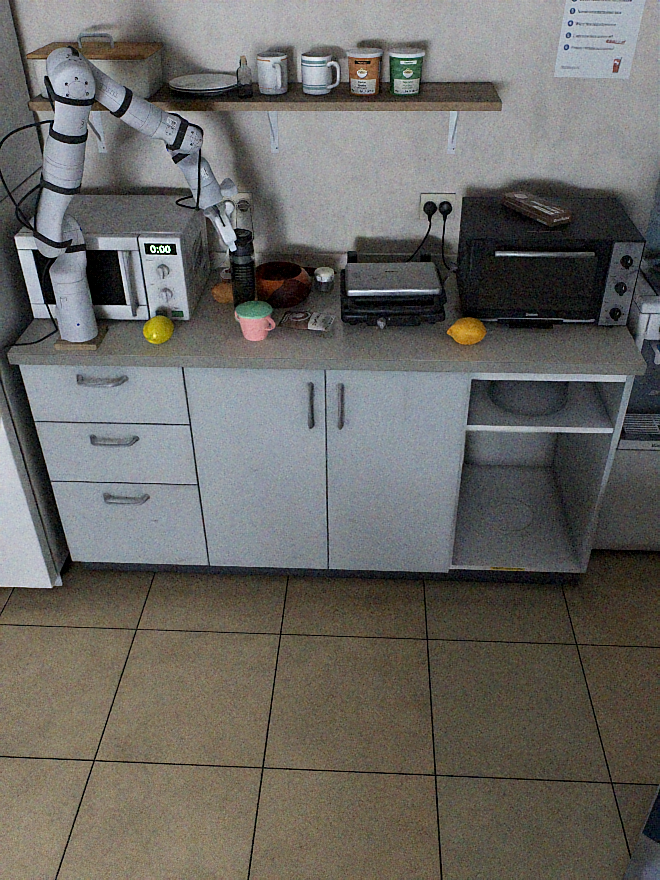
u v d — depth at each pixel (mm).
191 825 2002
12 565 2515
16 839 1978
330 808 2034
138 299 2238
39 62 2101
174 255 2156
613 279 2118
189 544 2558
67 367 2196
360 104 2088
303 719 2249
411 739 2193
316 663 2408
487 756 2149
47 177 1869
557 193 2439
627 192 2426
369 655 2431
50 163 1843
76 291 2086
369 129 2360
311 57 2100
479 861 1921
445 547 2506
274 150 2406
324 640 2480
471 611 2571
